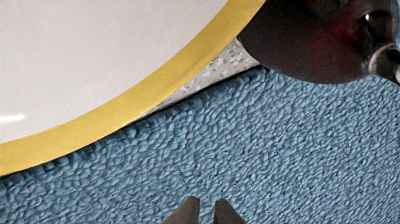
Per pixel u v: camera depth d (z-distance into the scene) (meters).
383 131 0.510
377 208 0.563
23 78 0.319
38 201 0.405
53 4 0.324
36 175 0.394
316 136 0.481
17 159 0.318
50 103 0.321
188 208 0.204
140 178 0.430
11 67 0.318
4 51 0.318
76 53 0.325
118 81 0.327
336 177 0.516
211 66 0.412
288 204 0.510
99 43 0.326
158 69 0.328
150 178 0.434
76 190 0.413
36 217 0.411
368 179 0.535
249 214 0.497
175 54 0.328
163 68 0.329
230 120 0.435
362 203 0.550
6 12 0.320
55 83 0.322
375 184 0.543
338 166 0.510
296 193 0.507
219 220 0.198
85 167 0.406
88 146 0.402
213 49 0.332
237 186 0.474
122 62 0.327
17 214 0.403
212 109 0.423
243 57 0.419
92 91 0.325
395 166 0.541
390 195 0.561
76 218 0.426
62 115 0.322
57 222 0.420
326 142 0.489
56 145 0.324
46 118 0.320
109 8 0.326
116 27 0.326
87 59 0.325
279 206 0.506
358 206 0.550
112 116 0.329
